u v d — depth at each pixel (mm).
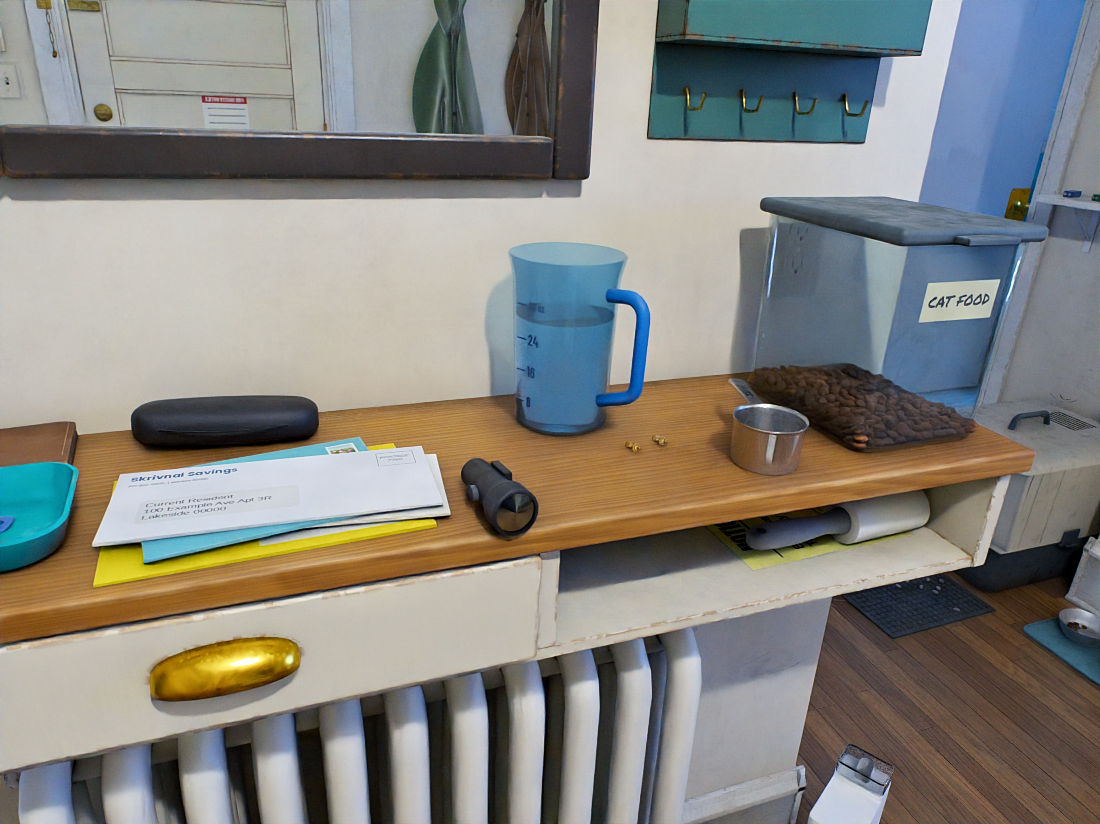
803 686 1227
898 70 865
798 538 778
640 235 832
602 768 942
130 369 706
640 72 765
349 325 760
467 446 717
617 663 833
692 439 752
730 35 718
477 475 609
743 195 857
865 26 762
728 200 853
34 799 641
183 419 666
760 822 1307
